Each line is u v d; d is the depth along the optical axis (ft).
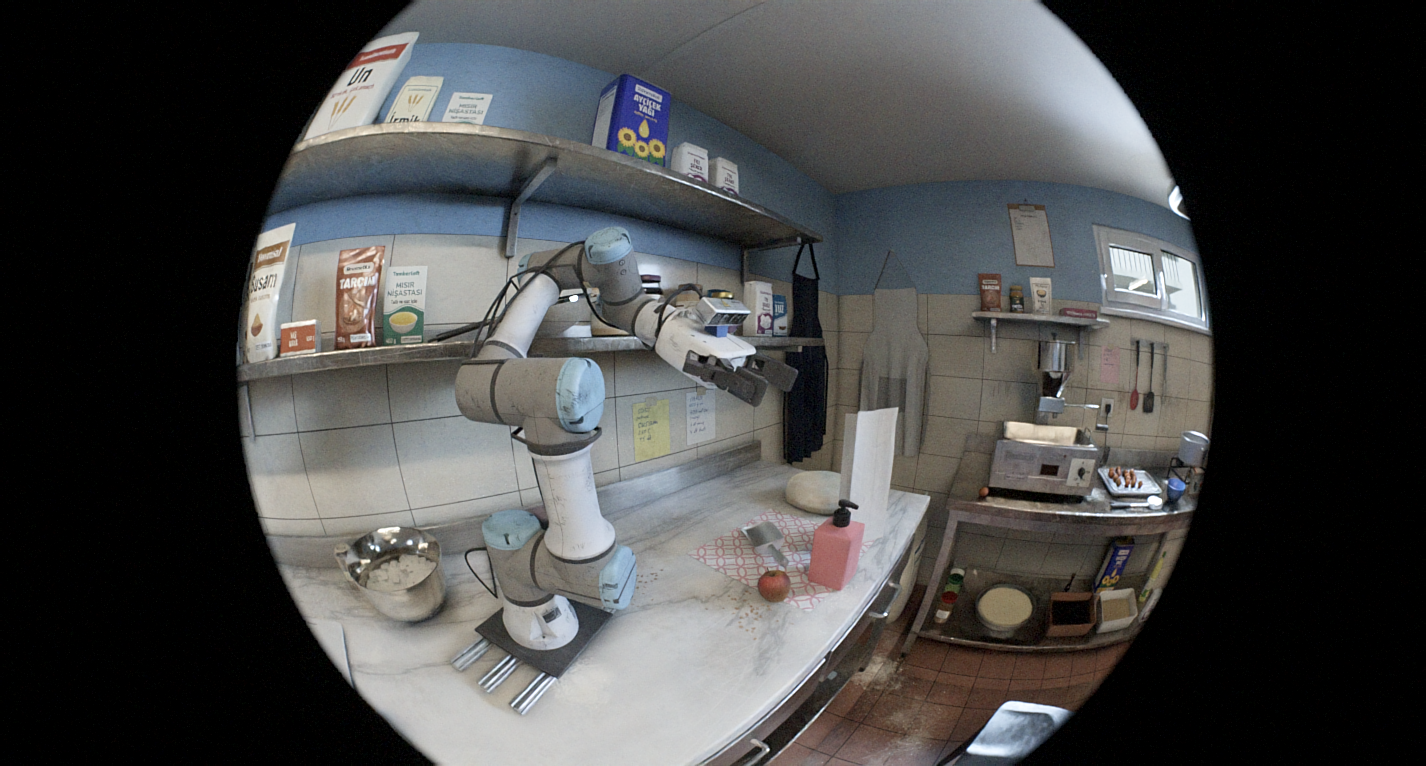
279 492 0.627
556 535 1.167
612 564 1.226
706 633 1.618
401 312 1.517
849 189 5.759
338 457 1.272
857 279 6.010
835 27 1.858
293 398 0.922
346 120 0.548
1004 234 4.127
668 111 2.437
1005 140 2.838
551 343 1.774
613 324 1.773
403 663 0.681
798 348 3.820
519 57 1.829
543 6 1.303
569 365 1.068
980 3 0.806
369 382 1.526
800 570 2.227
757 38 2.160
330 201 0.965
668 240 3.425
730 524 2.954
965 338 4.823
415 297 1.582
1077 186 2.901
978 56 1.571
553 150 1.632
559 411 1.026
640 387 3.330
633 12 1.695
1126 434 2.706
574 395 1.026
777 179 4.721
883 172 4.840
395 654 0.701
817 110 3.375
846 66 2.432
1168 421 1.873
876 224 5.635
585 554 1.156
